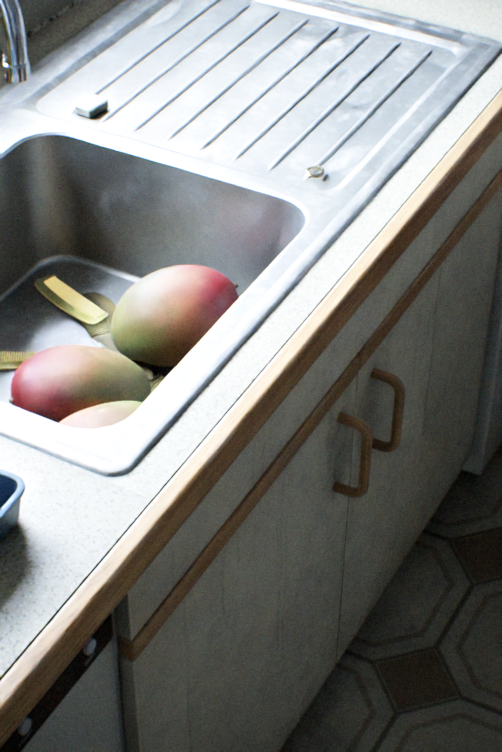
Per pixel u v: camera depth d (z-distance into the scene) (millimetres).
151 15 2003
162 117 1792
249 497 1562
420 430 2105
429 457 2202
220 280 1658
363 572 2077
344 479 1851
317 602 1921
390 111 1809
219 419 1368
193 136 1758
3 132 1752
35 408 1534
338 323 1516
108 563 1228
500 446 2688
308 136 1760
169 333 1635
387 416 1933
